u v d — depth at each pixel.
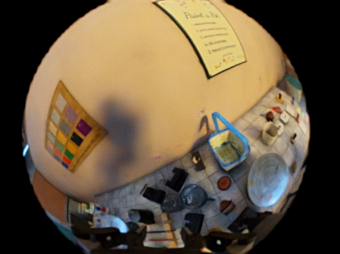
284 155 0.174
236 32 0.155
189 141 0.510
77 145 0.341
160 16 0.133
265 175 0.167
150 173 0.618
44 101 0.141
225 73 0.315
